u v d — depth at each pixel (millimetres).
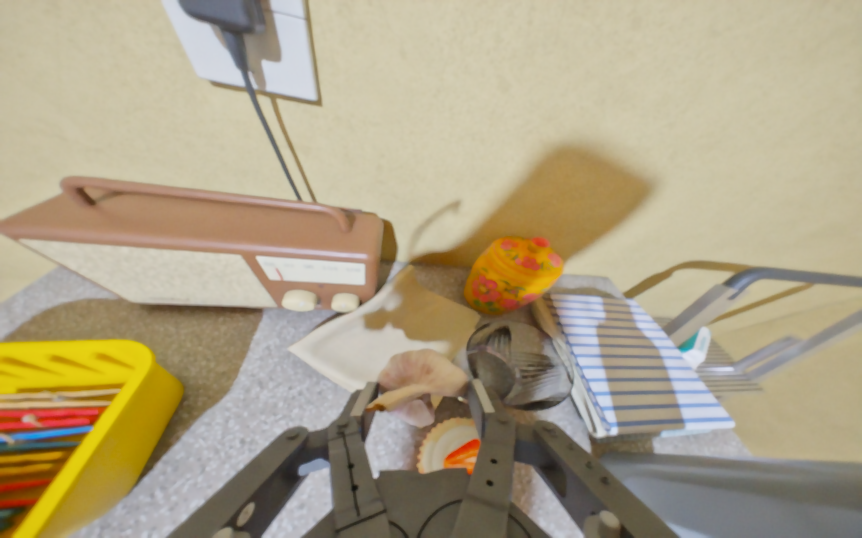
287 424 208
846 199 319
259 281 223
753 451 760
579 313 324
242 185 258
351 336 262
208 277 212
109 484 145
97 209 180
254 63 166
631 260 421
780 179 286
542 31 166
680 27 168
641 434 249
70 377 187
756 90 204
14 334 218
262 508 81
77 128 204
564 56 179
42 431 170
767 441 736
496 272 267
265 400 218
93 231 167
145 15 151
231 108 197
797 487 121
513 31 166
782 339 508
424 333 294
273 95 191
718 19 166
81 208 178
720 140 240
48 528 115
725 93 205
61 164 229
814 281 342
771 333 753
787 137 241
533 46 173
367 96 194
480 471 81
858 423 603
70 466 121
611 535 68
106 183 165
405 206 293
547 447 100
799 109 219
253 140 219
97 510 141
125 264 191
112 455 144
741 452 266
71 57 166
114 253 179
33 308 236
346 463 84
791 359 505
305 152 231
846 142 249
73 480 119
